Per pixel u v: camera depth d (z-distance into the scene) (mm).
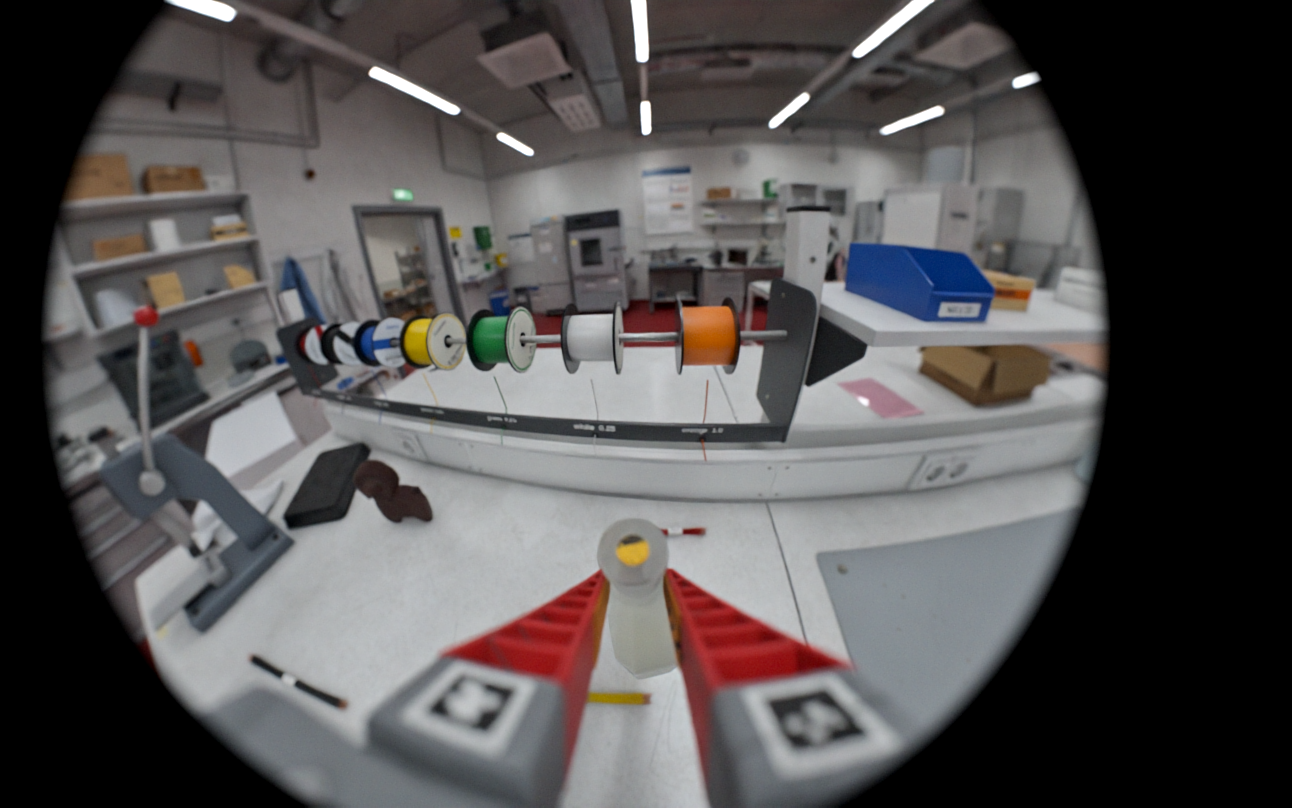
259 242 1485
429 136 3485
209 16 731
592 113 3158
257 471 719
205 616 188
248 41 1103
